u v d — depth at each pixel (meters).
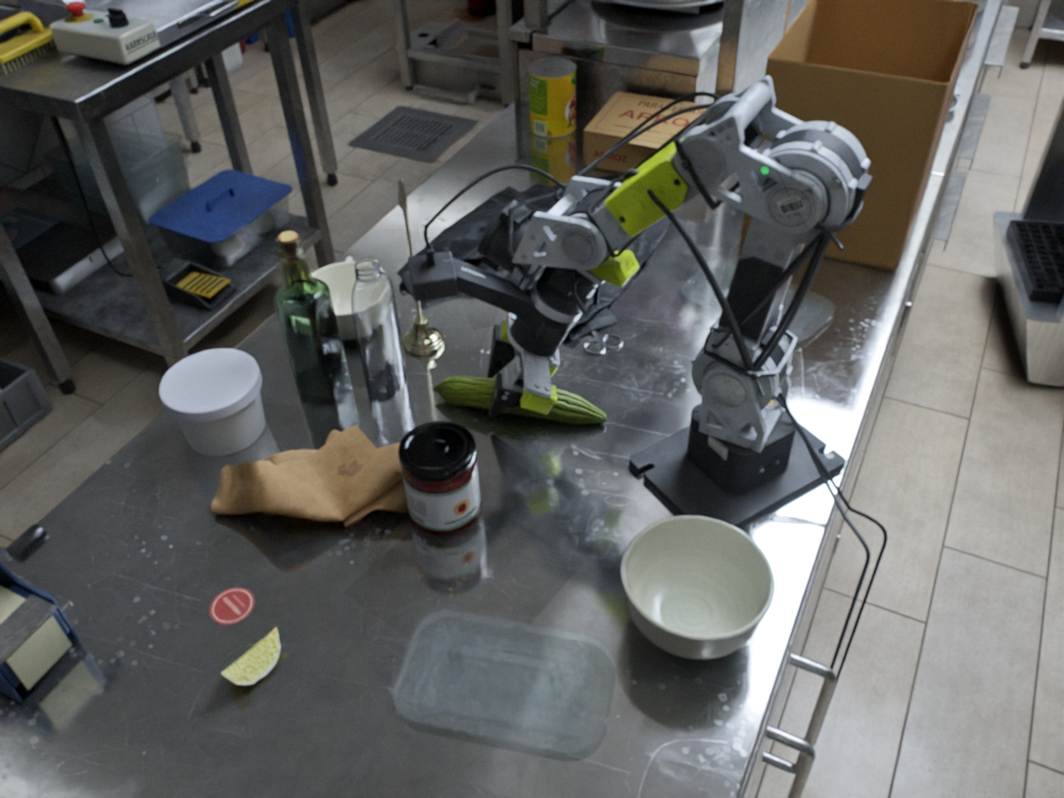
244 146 2.739
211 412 0.927
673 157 0.728
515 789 0.700
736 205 0.714
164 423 1.023
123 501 0.938
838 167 0.672
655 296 1.163
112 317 2.333
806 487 0.909
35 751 0.739
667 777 0.703
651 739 0.726
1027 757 1.596
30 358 2.545
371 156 3.352
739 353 0.782
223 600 0.841
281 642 0.806
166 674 0.787
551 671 0.773
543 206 1.330
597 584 0.837
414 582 0.847
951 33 1.220
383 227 1.314
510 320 0.958
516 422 1.001
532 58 1.532
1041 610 1.812
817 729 0.953
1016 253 2.337
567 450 0.965
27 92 1.808
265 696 0.767
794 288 1.162
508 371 0.943
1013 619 1.800
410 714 0.750
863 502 2.036
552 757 0.718
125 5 2.005
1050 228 2.389
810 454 0.882
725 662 0.773
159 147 3.372
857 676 1.723
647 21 1.521
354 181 3.218
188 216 2.490
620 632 0.799
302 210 3.084
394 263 1.244
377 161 3.322
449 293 0.863
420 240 1.284
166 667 0.792
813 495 0.906
